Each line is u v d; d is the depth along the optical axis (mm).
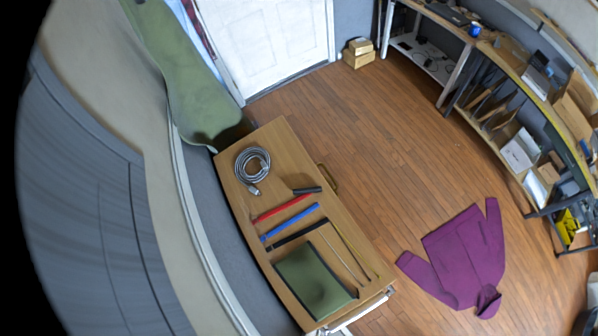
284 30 1405
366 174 1459
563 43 692
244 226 522
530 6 770
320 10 1418
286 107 1726
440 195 1381
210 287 252
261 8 1132
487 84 1519
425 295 1079
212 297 238
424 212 1332
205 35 746
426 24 1790
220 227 437
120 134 200
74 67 78
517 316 877
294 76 1863
